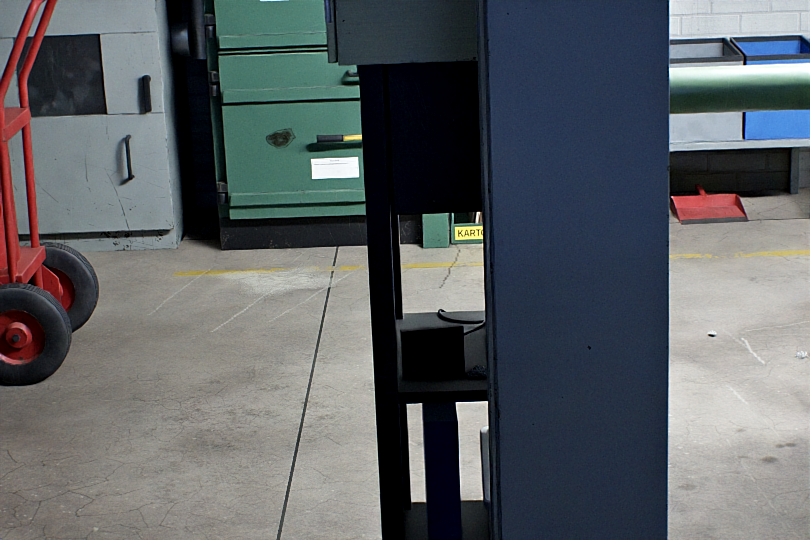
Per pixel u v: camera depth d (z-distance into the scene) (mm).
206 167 6578
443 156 2827
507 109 1919
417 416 4503
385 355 2926
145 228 6054
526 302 1985
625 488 2051
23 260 4975
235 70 5830
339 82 5835
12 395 4774
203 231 6325
